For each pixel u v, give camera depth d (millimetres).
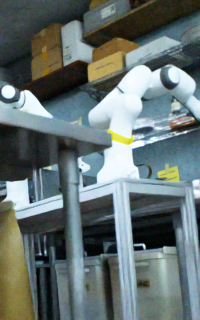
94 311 2823
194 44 3014
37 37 3932
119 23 3445
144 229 3135
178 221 2514
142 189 2055
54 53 3779
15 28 4018
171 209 2492
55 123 1236
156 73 2439
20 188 2881
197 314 2113
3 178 1539
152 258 2577
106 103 2295
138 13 3334
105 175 2173
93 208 2599
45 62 3838
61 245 3384
